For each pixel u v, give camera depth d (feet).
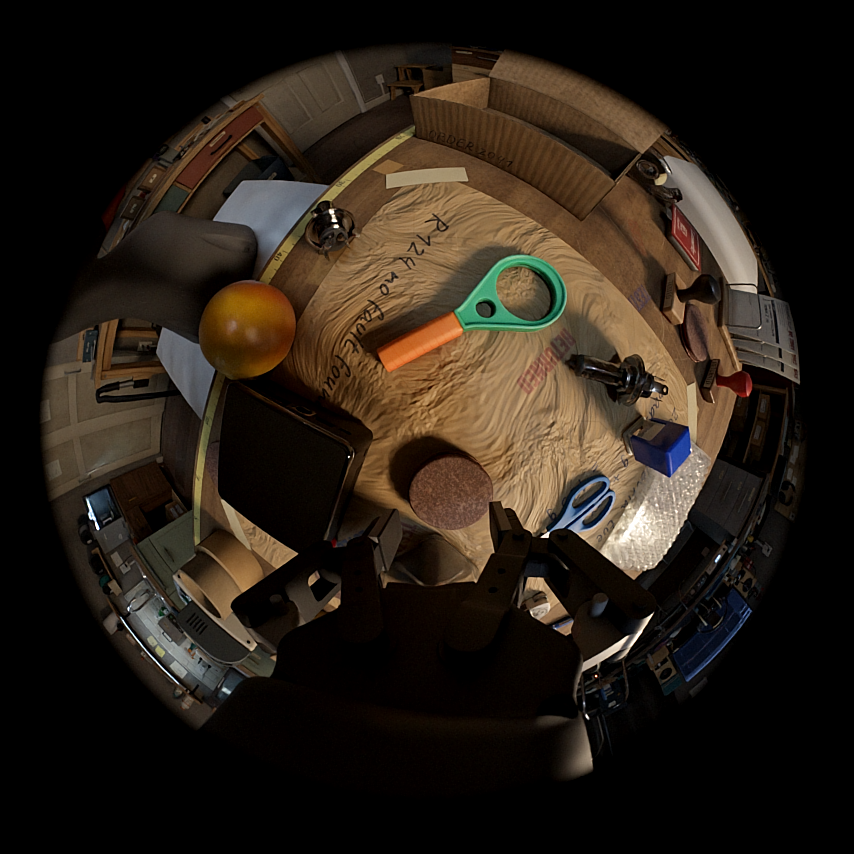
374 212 0.484
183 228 0.366
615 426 0.540
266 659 2.346
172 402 3.923
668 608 2.400
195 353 0.952
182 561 2.714
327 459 0.442
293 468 0.454
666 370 0.485
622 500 0.577
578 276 0.473
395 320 0.542
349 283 0.531
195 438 4.000
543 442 0.567
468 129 0.288
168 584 1.981
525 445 0.573
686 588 2.269
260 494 0.479
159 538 2.541
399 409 0.582
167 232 0.292
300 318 0.557
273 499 0.477
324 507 0.465
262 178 1.658
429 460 0.558
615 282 0.460
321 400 0.595
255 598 0.176
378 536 0.345
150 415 3.534
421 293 0.525
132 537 2.163
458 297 0.520
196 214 1.725
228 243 0.665
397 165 0.436
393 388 0.574
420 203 0.469
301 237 0.509
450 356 0.549
